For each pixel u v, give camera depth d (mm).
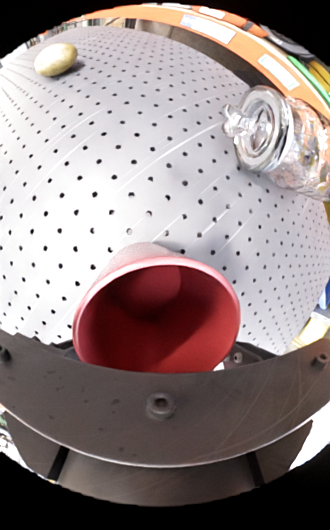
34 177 117
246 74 249
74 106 109
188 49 105
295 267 203
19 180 112
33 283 132
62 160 121
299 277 211
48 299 138
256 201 169
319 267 229
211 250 174
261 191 169
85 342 63
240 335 195
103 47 77
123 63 102
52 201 126
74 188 129
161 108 131
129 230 158
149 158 139
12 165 105
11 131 92
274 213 178
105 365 69
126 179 138
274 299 200
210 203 158
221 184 157
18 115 87
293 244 195
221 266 170
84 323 66
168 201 149
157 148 139
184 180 149
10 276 124
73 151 122
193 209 155
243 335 197
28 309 134
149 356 98
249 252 176
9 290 125
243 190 164
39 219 126
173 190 148
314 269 223
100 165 131
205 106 139
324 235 222
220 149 151
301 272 210
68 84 95
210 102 138
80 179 137
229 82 135
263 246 180
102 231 141
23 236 124
